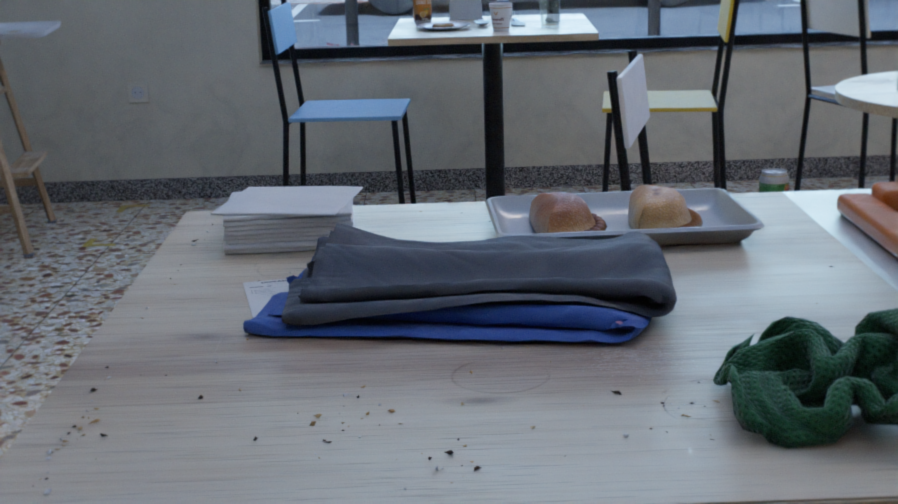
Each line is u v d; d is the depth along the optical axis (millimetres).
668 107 4673
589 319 963
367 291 1009
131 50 5460
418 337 973
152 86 5499
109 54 5463
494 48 4795
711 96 4880
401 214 1361
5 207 4750
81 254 4791
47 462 787
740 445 780
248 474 762
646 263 1039
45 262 4700
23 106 5513
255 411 855
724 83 4635
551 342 966
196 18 5431
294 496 733
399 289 1007
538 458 771
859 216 1238
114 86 5497
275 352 963
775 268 1132
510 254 1077
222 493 739
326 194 1295
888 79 3240
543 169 5610
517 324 982
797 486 726
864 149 4690
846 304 1031
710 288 1082
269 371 925
